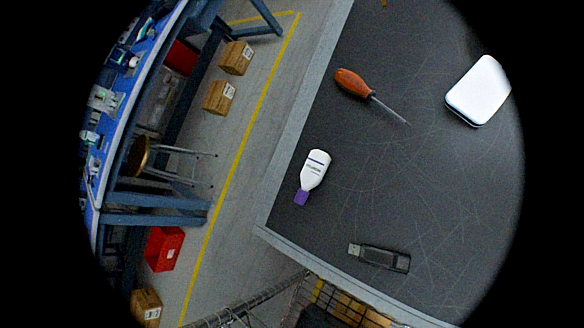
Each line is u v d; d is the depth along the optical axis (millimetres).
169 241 1663
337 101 307
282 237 301
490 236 185
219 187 1705
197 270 1629
